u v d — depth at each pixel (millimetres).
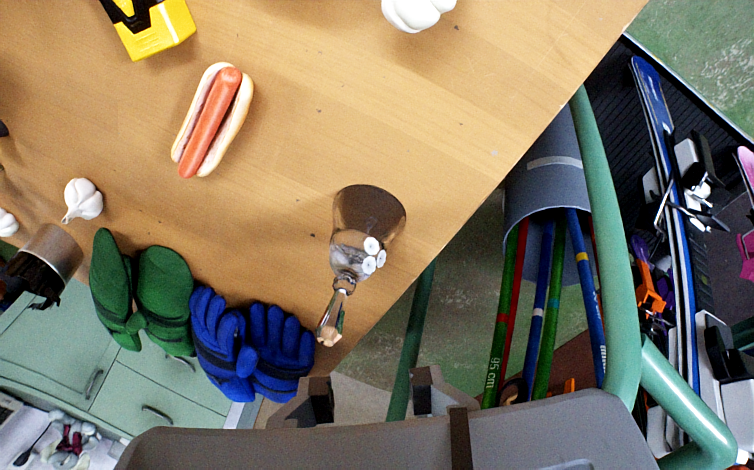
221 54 326
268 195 435
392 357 2199
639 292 802
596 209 328
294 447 149
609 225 309
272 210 450
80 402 1416
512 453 138
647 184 648
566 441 139
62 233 583
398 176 386
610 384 233
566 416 151
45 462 1410
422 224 421
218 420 1650
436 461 139
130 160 438
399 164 376
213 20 303
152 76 351
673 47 865
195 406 1640
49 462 1336
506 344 549
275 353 613
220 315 543
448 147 353
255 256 513
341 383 2567
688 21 814
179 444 147
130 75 353
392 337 2057
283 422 173
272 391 668
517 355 1969
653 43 875
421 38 290
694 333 433
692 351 421
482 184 373
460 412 161
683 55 871
